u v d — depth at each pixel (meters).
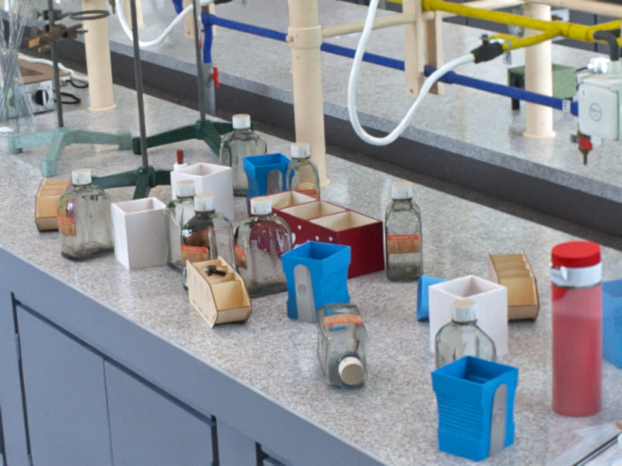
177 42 5.176
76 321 3.111
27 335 3.399
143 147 3.536
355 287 2.983
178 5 4.572
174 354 2.794
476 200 3.783
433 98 4.267
